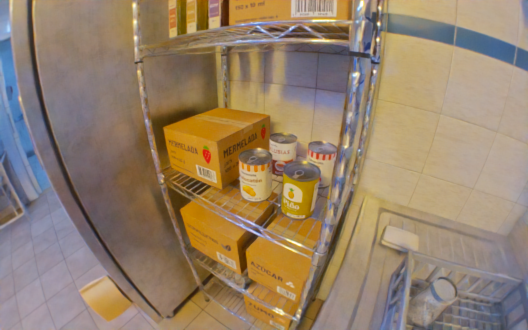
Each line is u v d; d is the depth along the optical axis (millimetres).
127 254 637
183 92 717
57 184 388
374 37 471
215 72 825
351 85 239
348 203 726
